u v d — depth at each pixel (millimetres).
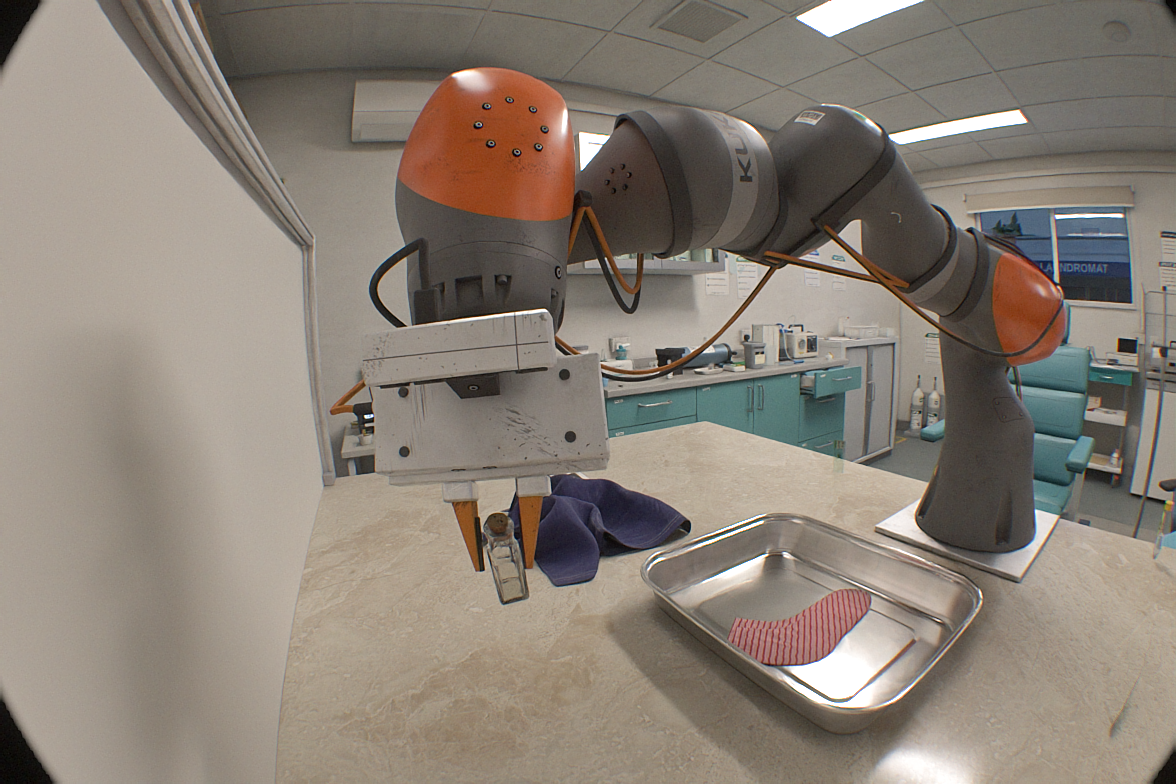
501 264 258
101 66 118
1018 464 554
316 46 1617
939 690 344
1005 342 530
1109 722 181
